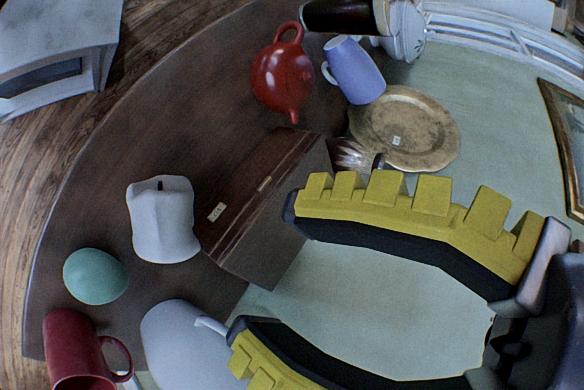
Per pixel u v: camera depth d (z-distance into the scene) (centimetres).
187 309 24.1
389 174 5.6
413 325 29.3
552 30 51.9
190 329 20.1
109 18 11.6
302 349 5.4
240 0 76.8
